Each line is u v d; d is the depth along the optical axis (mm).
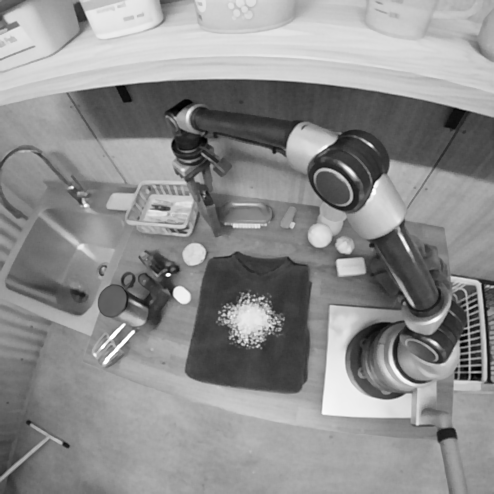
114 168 839
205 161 523
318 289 680
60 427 1317
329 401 541
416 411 378
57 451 1246
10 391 1279
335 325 619
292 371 544
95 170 869
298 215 786
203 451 1235
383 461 1112
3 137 769
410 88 207
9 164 935
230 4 218
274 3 222
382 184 227
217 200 839
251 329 604
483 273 896
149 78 260
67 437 1288
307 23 252
